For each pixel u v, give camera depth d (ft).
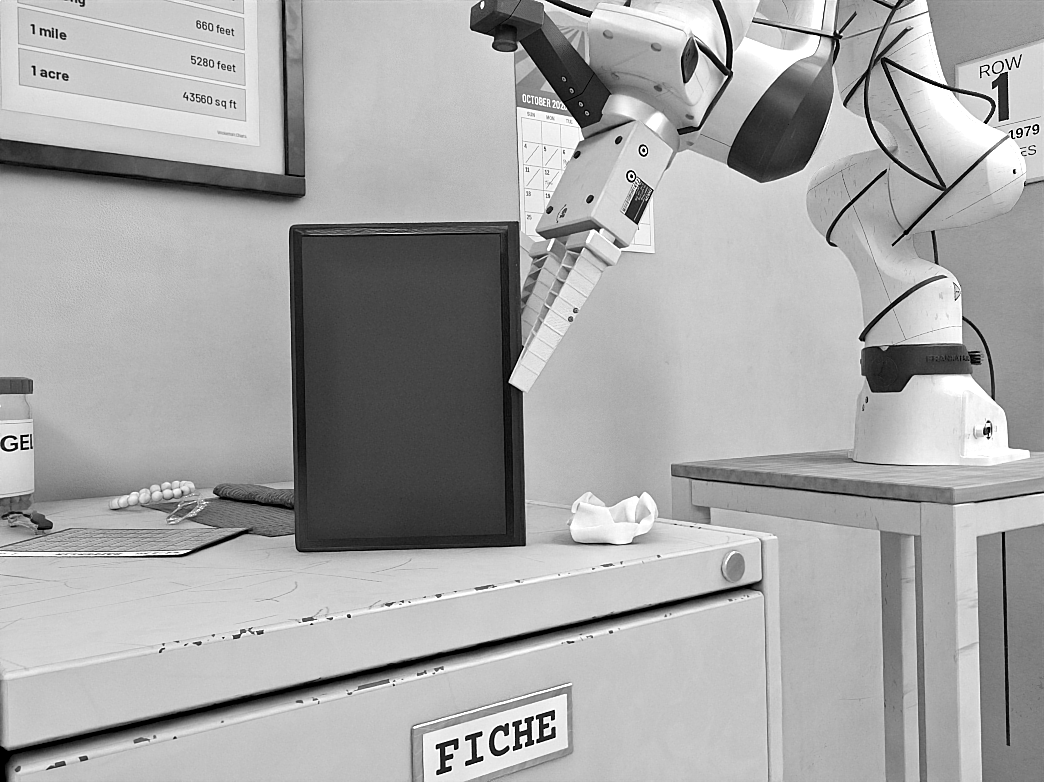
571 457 4.341
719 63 2.031
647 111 2.006
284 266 3.496
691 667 1.834
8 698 1.124
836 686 5.580
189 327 3.278
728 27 2.047
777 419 5.276
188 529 2.245
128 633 1.299
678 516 3.779
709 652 1.867
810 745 5.416
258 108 3.412
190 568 1.776
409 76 3.840
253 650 1.309
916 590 6.012
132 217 3.167
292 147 3.462
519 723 1.565
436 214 3.910
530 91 4.221
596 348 4.447
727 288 5.032
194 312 3.290
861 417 3.737
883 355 3.577
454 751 1.486
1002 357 5.549
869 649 5.796
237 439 3.377
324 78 3.608
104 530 2.264
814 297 5.506
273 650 1.327
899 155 3.533
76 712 1.169
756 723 1.952
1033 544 5.423
